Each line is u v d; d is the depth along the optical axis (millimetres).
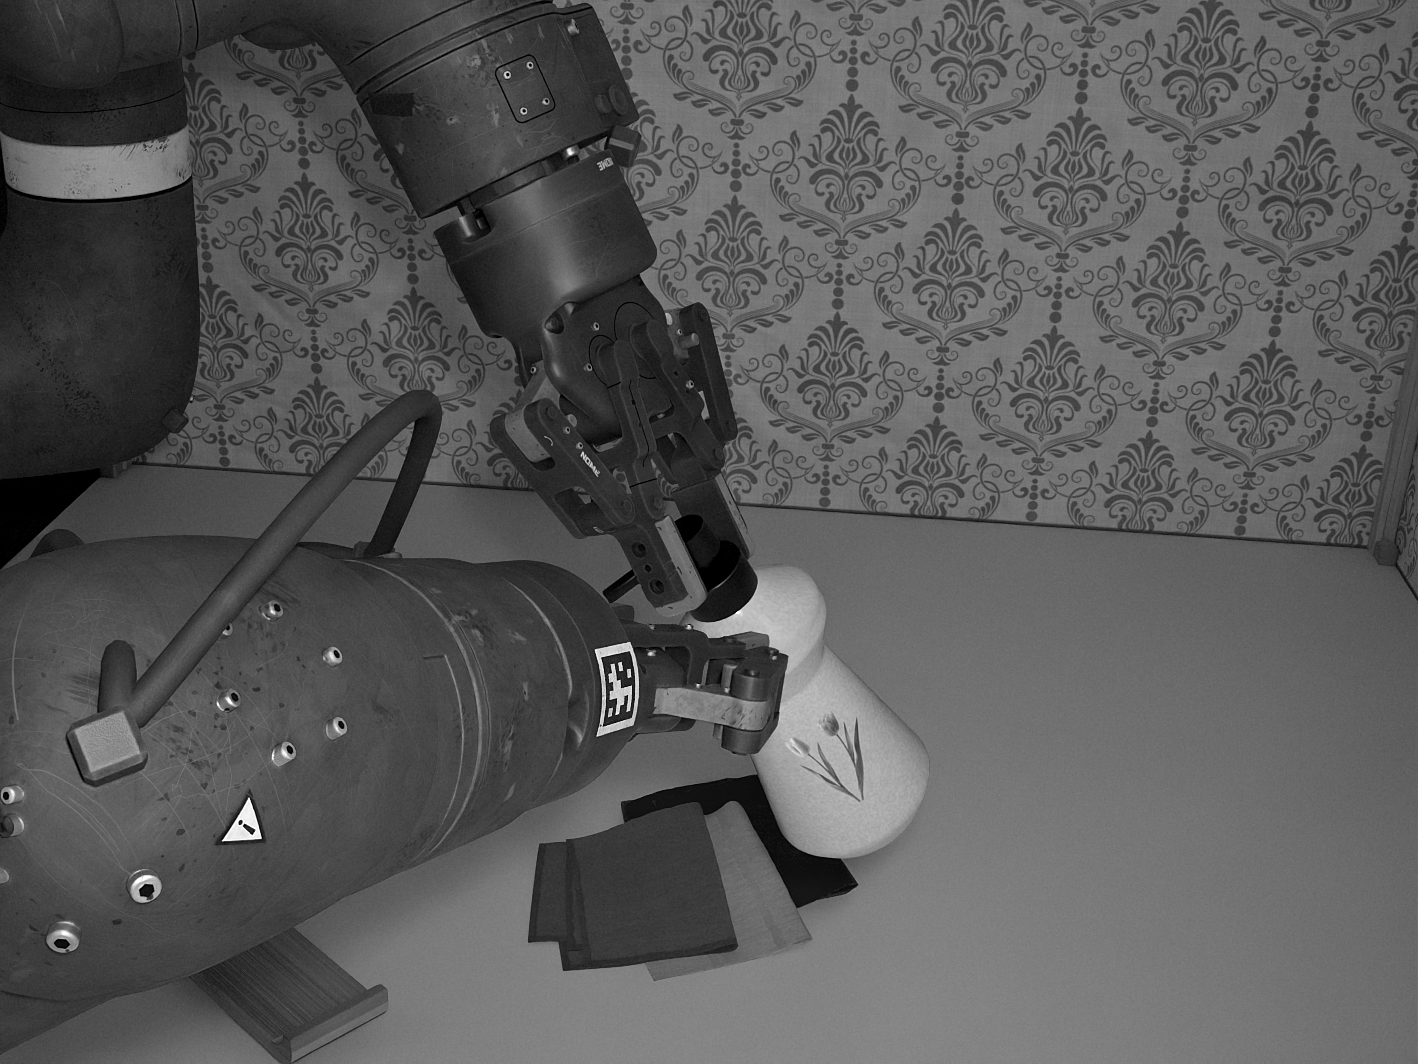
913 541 1661
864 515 1714
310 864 356
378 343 1689
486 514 1684
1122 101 1529
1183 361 1623
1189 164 1546
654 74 1557
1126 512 1691
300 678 352
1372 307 1585
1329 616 1544
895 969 1072
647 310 680
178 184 995
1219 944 1104
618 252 630
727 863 1128
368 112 628
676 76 1556
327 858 360
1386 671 1452
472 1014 1019
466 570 463
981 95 1538
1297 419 1636
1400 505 1642
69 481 3501
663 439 699
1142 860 1188
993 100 1539
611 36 1546
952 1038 1015
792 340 1649
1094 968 1078
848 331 1641
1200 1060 1003
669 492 1727
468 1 601
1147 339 1617
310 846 353
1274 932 1117
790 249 1613
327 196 1632
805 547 1640
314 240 1651
